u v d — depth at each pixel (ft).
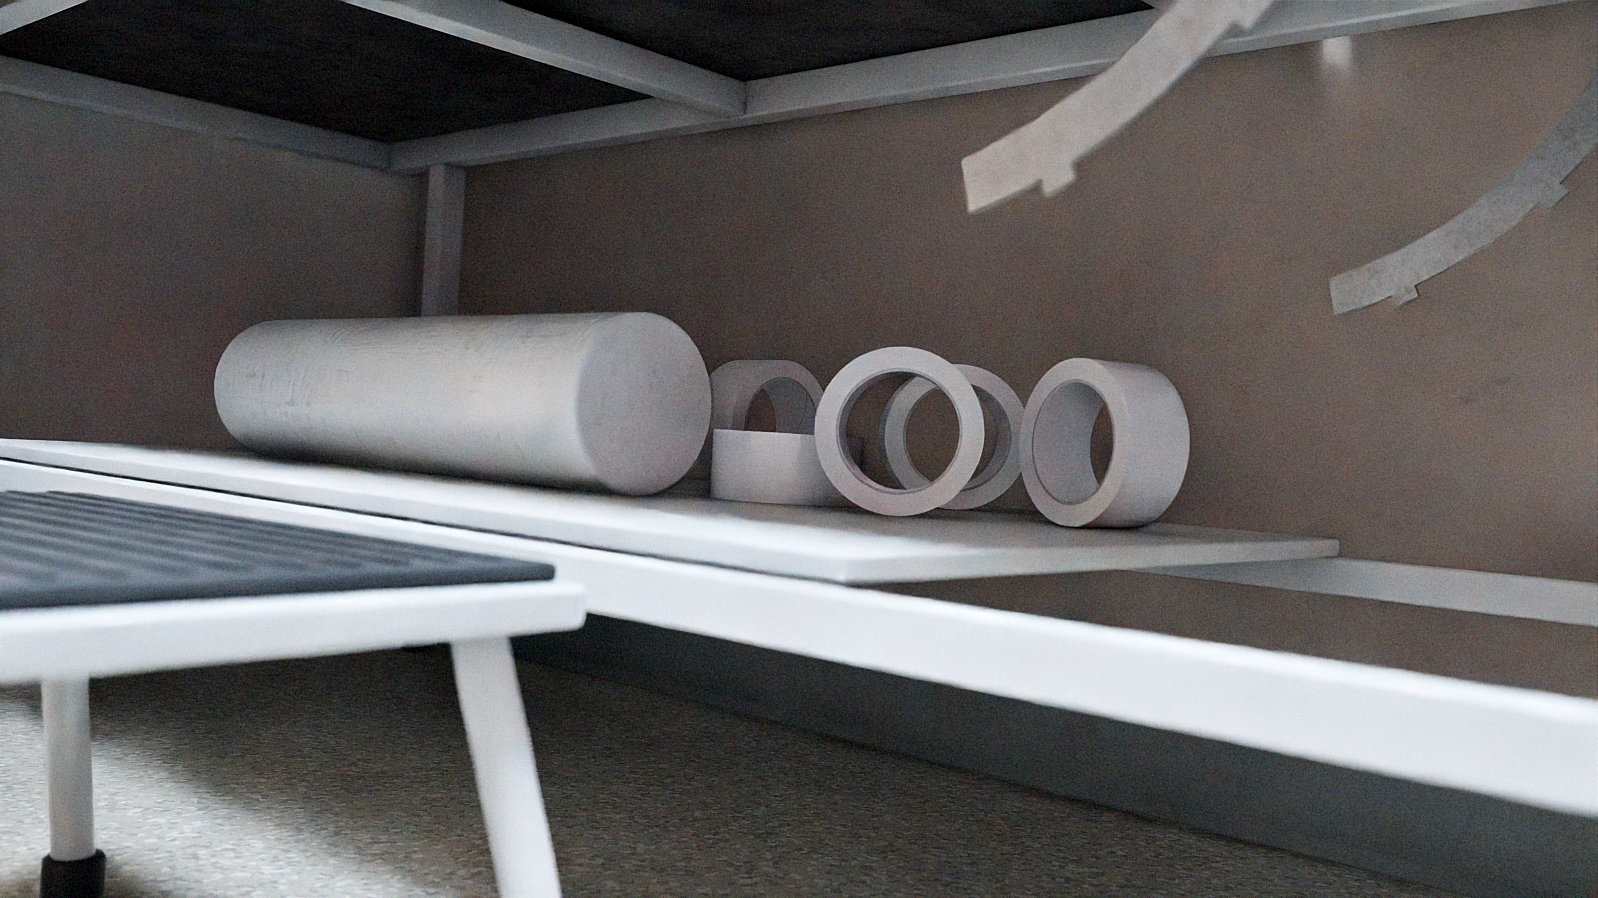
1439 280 3.269
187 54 4.480
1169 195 3.735
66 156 5.073
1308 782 3.399
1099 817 3.597
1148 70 1.744
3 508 2.048
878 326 4.389
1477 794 3.146
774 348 4.687
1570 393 3.079
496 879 2.821
